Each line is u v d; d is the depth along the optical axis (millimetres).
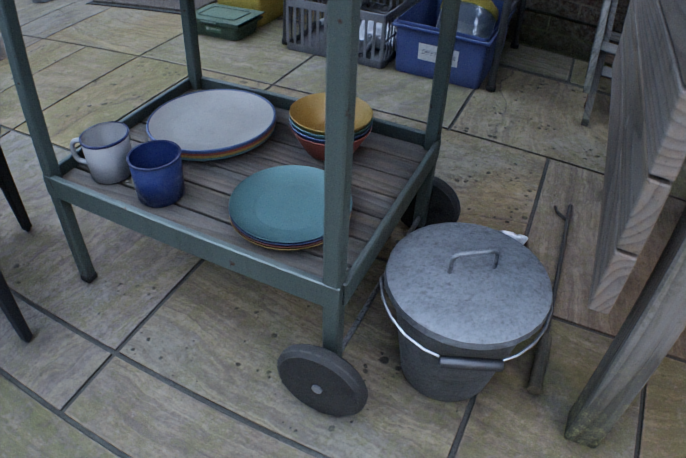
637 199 498
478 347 694
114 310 987
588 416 758
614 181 689
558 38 2087
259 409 847
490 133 1553
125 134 867
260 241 770
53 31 2154
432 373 806
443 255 799
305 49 1940
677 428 822
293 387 828
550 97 1772
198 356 920
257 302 1023
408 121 1582
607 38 1574
